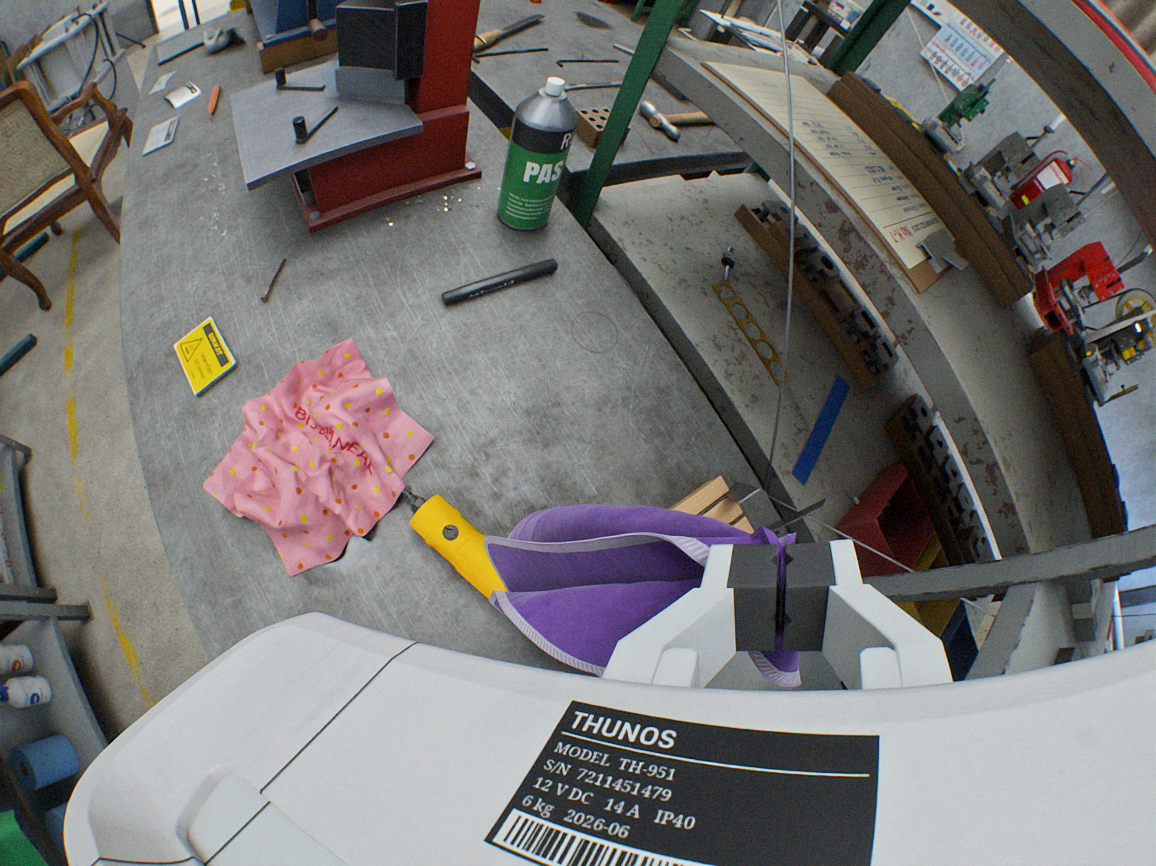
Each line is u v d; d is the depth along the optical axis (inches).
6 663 17.37
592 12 32.88
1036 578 7.95
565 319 19.54
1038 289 57.38
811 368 24.30
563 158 16.69
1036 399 13.58
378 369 16.83
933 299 12.27
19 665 19.35
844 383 24.72
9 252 25.38
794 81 15.62
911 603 18.18
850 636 2.55
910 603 18.24
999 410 11.80
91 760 21.35
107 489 36.97
